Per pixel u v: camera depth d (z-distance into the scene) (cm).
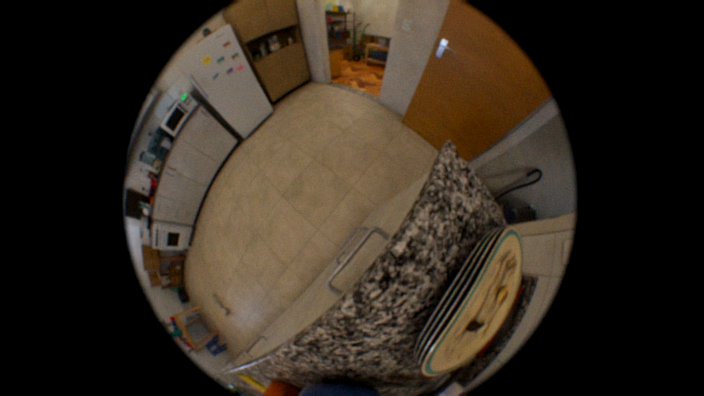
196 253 77.5
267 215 97.1
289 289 82.1
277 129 120.2
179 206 52.0
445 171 11.6
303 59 97.5
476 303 5.6
